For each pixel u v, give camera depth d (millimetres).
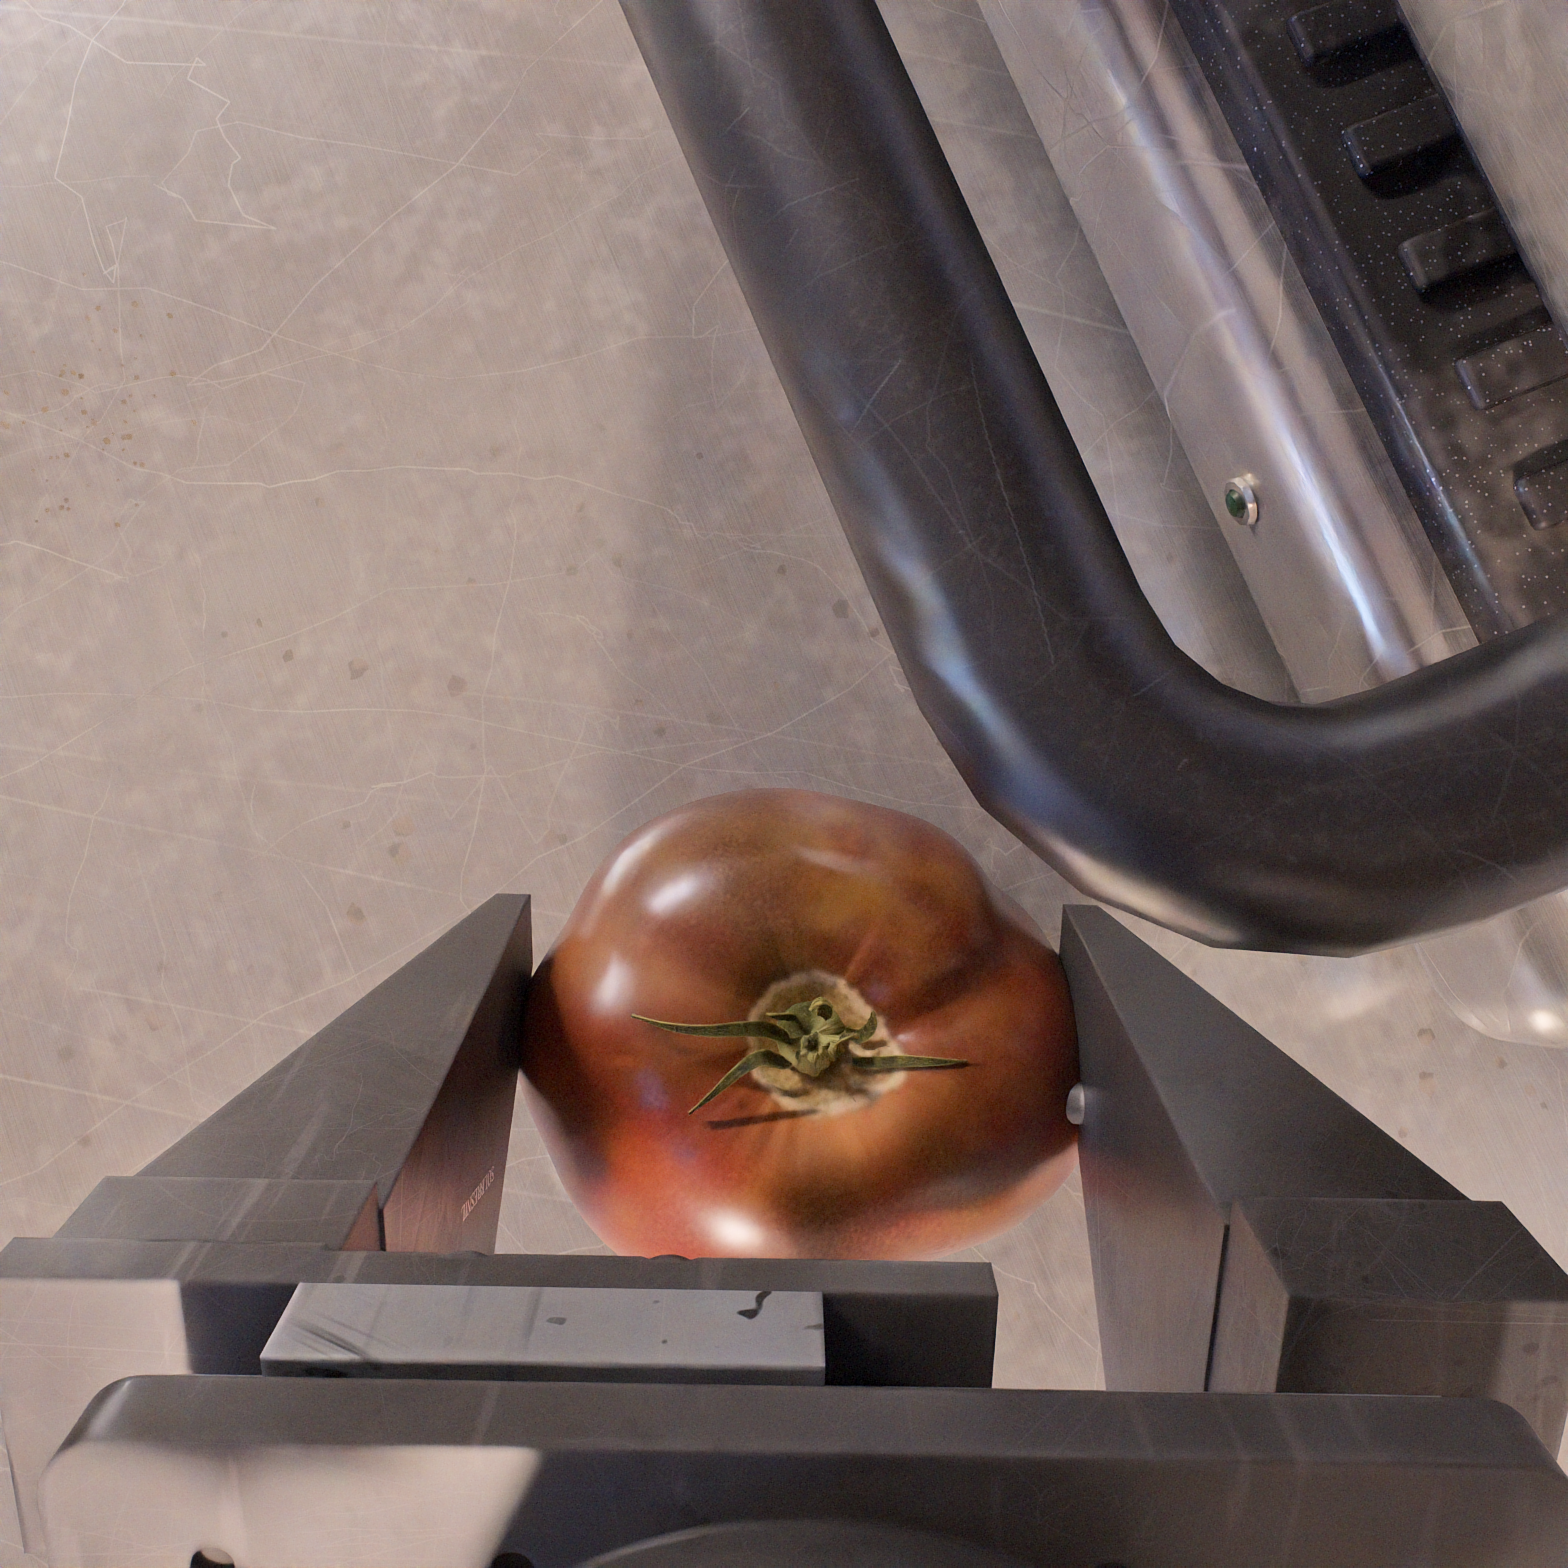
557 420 243
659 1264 104
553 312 245
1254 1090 144
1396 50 186
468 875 231
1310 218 184
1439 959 203
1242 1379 118
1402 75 185
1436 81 150
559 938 189
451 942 176
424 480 241
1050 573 107
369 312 245
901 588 112
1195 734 105
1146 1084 148
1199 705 106
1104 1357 164
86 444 241
